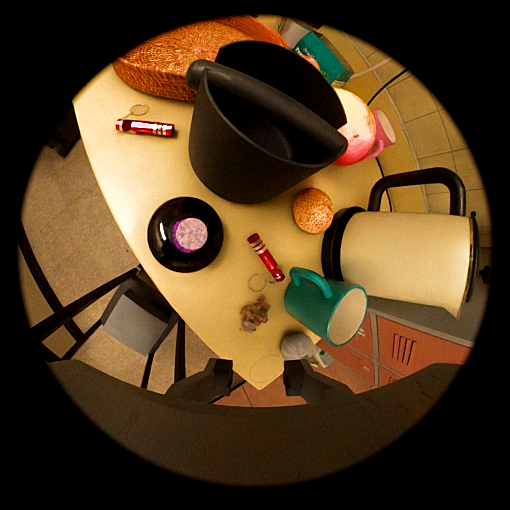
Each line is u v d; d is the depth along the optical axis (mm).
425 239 128
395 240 161
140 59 109
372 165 328
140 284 719
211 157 115
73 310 245
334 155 117
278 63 96
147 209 157
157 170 157
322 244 258
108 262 800
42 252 564
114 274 821
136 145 142
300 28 148
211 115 78
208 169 133
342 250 232
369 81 216
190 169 172
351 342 466
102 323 626
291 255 237
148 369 621
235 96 89
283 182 127
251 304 217
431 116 165
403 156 278
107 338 793
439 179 124
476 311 123
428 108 159
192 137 118
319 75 96
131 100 126
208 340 196
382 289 187
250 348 222
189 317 185
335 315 217
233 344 210
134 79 104
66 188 618
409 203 332
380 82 202
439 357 166
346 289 157
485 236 169
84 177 671
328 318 150
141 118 138
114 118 122
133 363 869
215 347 200
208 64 68
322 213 209
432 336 176
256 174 115
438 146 192
